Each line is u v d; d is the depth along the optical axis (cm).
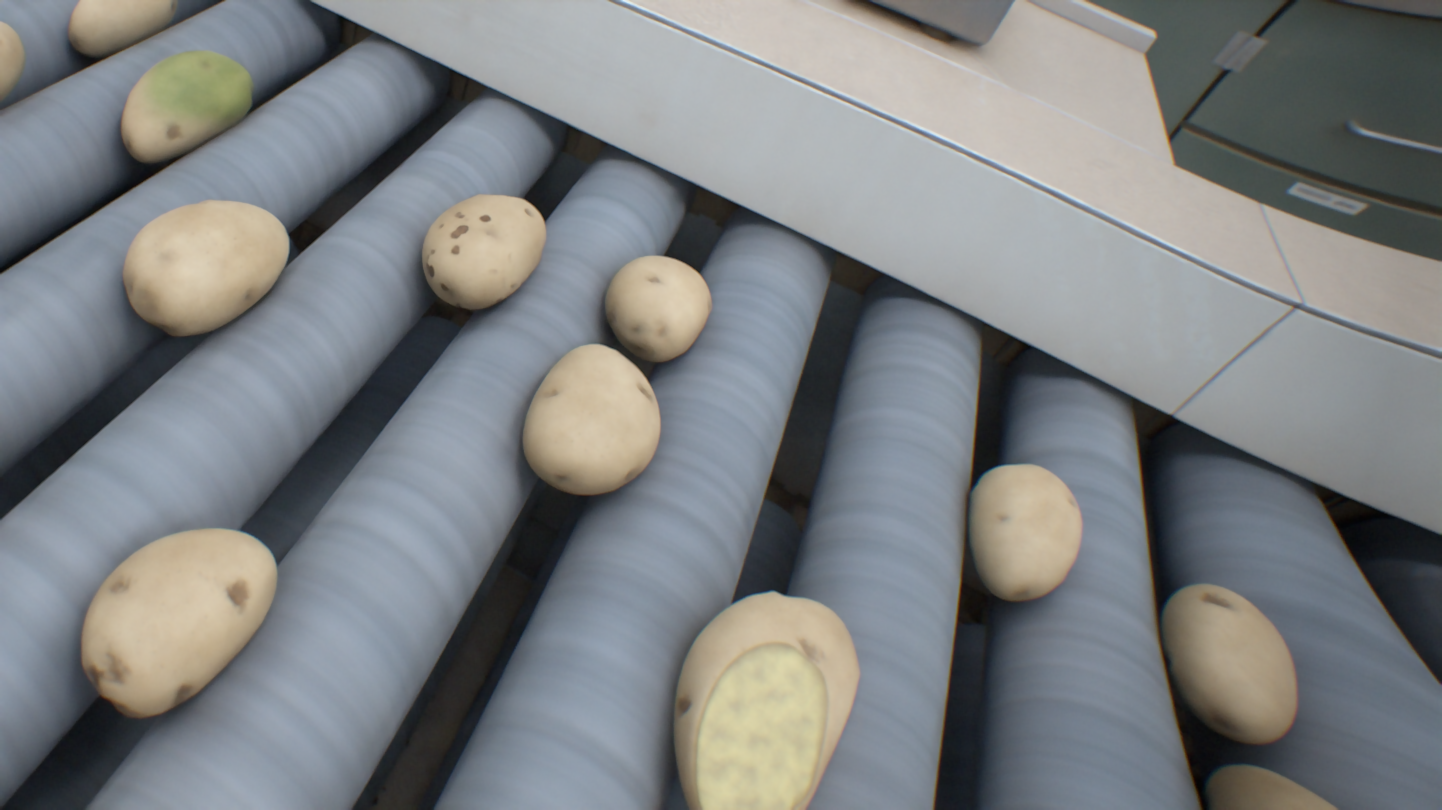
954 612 33.9
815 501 39.0
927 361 42.9
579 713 27.4
